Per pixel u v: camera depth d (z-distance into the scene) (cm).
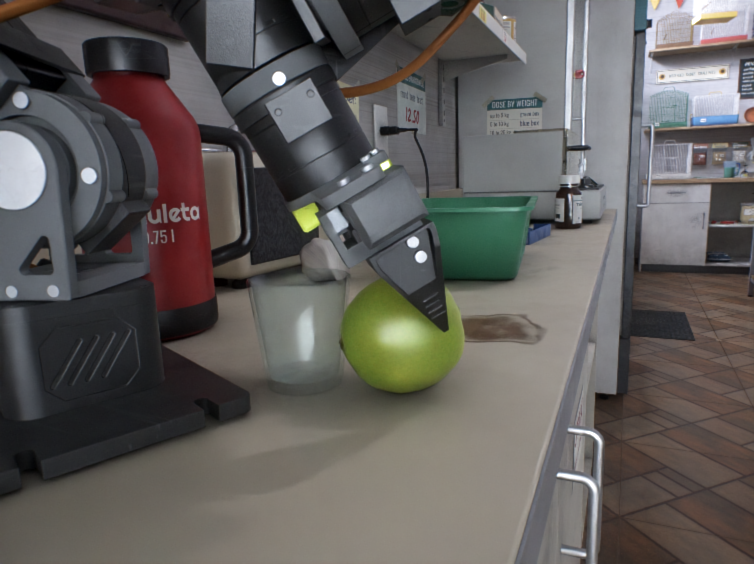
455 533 19.8
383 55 128.4
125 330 30.2
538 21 167.1
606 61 222.9
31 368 27.4
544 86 169.8
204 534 20.2
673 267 539.2
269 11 25.6
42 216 26.7
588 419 179.7
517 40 170.3
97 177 27.0
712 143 543.5
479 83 177.1
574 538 81.7
